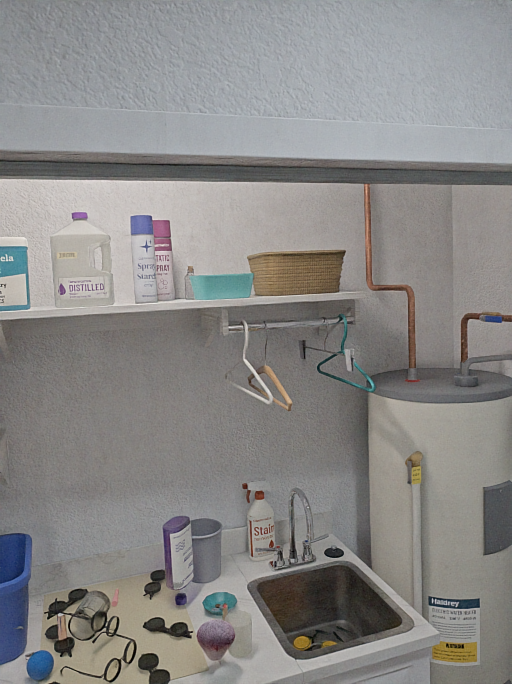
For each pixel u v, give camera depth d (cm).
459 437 159.8
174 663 138.3
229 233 184.3
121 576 180.7
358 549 210.2
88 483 176.4
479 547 163.4
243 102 86.8
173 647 144.4
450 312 214.7
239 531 192.6
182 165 89.1
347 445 205.1
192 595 168.5
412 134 95.3
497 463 162.9
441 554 164.4
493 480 162.8
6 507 169.2
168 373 181.7
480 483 161.5
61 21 77.7
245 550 193.9
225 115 84.8
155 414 181.4
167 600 165.9
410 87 95.9
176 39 82.8
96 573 178.1
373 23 92.7
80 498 175.9
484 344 200.3
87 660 140.8
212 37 84.5
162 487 184.1
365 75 93.0
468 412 159.0
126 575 181.2
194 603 164.3
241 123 85.7
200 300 156.1
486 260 196.2
